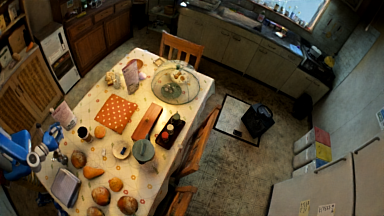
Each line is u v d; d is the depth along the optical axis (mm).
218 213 1173
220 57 2295
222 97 2064
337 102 1724
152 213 605
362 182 485
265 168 1582
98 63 1832
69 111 604
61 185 395
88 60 1621
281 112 2197
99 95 839
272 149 1762
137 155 495
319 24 1841
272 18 2084
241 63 2254
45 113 1043
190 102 1014
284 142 1872
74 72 1386
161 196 675
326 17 1713
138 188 608
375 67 1104
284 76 2155
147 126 781
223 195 1299
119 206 488
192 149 944
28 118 761
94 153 626
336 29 1758
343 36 1770
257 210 1256
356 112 1297
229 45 2105
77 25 1145
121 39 2122
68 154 551
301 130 2086
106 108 798
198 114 1031
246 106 2078
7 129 424
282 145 1834
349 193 534
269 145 1788
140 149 511
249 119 1779
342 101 1621
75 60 1359
